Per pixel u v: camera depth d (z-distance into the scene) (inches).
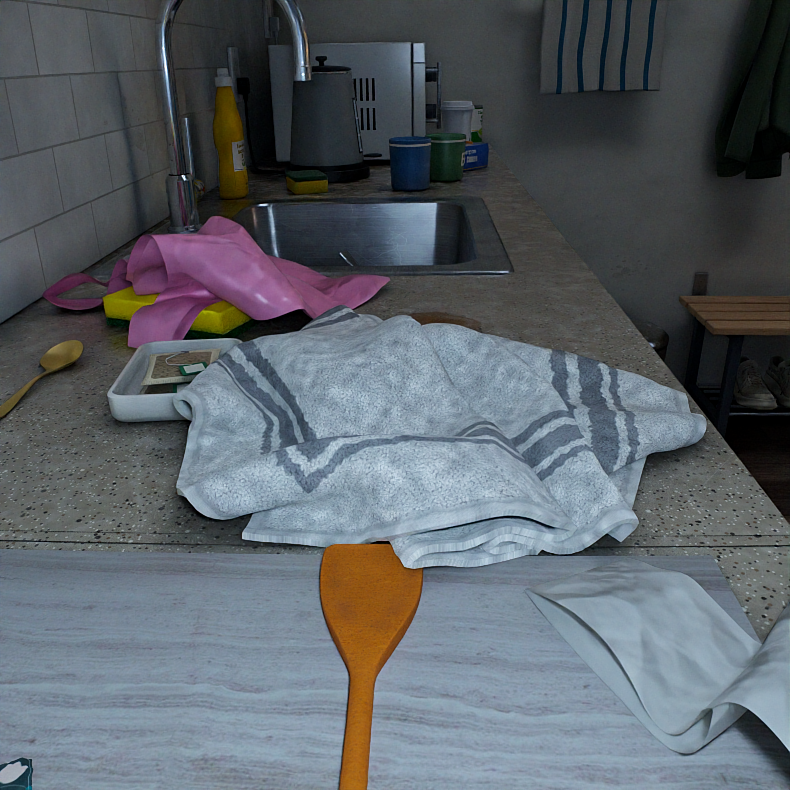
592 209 87.60
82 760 10.03
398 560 13.57
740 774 9.62
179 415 19.75
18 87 28.69
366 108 65.41
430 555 13.43
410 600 12.60
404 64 63.71
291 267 31.94
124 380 20.88
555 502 14.58
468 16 79.04
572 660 11.66
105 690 11.21
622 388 19.88
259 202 50.35
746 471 17.01
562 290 30.44
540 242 38.37
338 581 13.12
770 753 9.90
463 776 9.76
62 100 32.39
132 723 10.63
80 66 34.06
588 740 10.24
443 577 13.63
